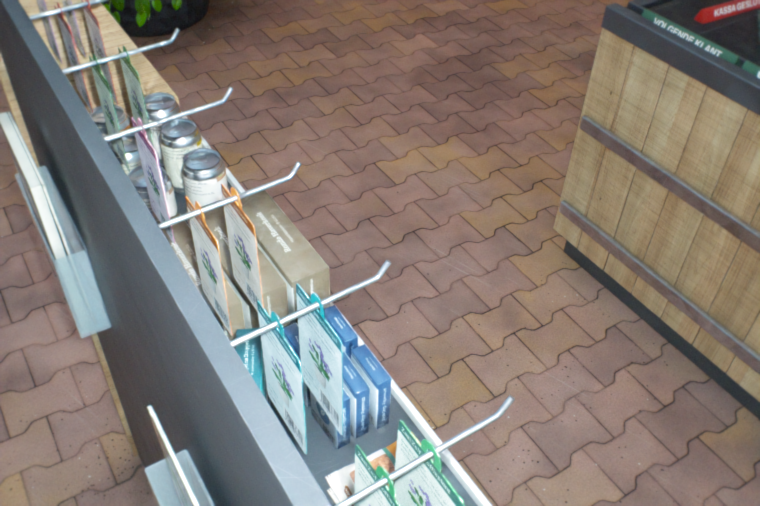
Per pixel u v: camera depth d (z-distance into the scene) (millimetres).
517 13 3993
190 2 3655
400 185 2843
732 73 1734
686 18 1970
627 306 2405
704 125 1857
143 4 3356
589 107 2177
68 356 2185
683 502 1901
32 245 2531
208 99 3254
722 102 1791
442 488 489
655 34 1881
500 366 2209
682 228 2033
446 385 2151
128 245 630
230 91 785
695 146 1902
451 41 3730
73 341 2227
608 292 2453
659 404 2125
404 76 3457
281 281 943
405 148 3026
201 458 713
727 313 2002
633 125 2055
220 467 615
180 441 835
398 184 2848
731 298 1972
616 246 2256
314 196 2777
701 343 2120
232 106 3219
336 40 3699
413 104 3278
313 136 3069
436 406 2095
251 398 458
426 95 3338
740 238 1859
